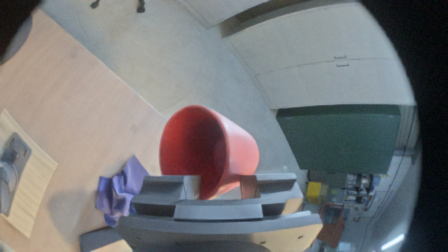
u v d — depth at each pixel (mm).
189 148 253
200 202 85
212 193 166
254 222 72
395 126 870
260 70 1577
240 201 83
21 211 207
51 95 269
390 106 870
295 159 2559
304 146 2192
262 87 1763
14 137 197
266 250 73
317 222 64
